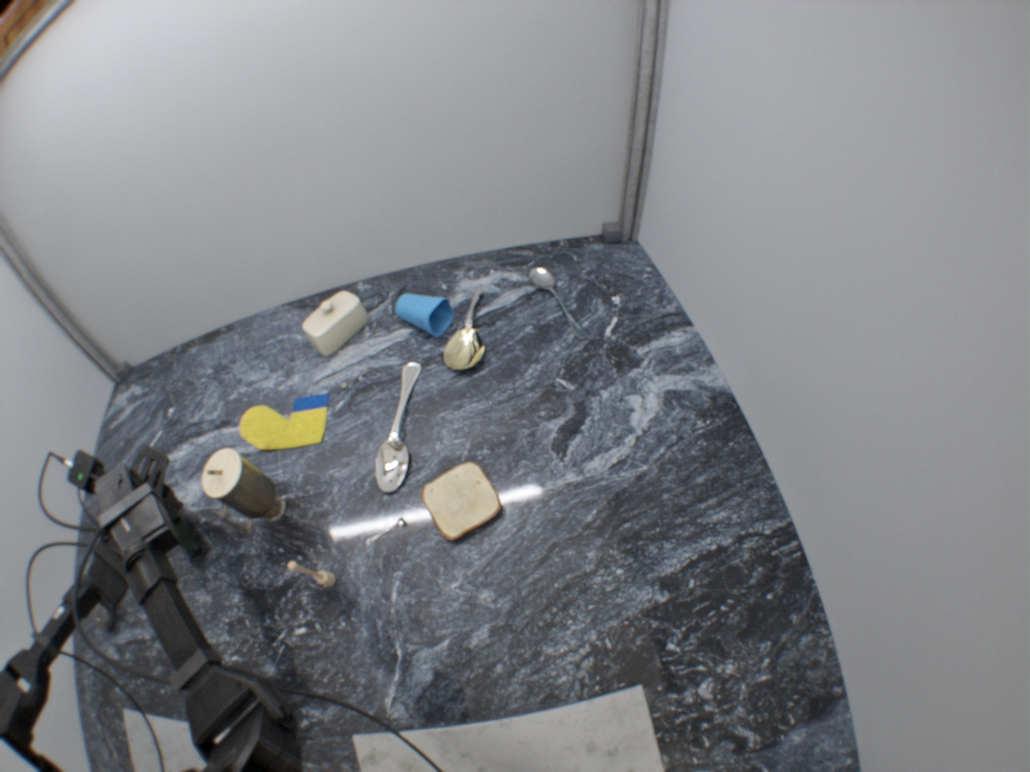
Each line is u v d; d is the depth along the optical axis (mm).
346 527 587
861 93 216
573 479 613
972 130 118
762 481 593
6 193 221
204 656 229
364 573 552
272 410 697
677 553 549
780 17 242
